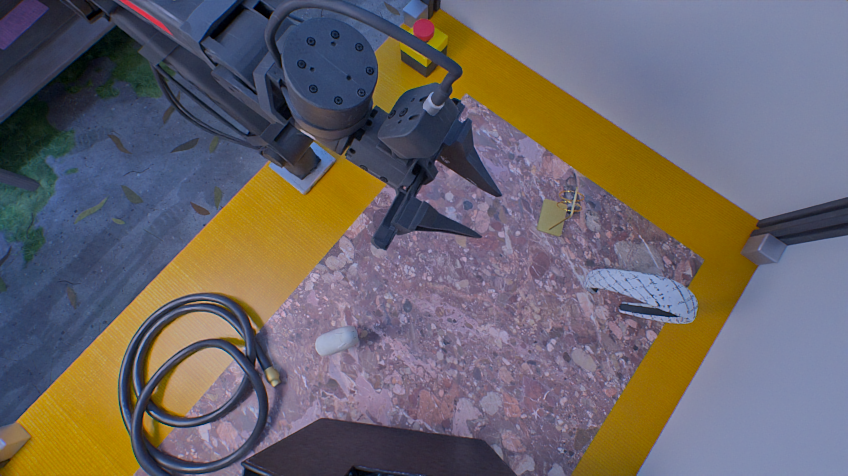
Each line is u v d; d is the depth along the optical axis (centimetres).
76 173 159.1
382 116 29.5
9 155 160.8
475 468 42.6
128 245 151.8
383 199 63.0
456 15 70.9
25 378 139.6
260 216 62.2
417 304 58.9
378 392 55.8
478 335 57.8
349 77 22.7
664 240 61.5
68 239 152.2
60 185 157.7
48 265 149.7
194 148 162.1
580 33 56.2
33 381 139.4
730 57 45.1
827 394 38.9
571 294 59.4
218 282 59.6
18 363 140.9
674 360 57.2
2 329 143.7
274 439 54.2
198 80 41.6
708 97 51.0
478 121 66.5
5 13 144.5
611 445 54.4
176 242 152.3
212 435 54.3
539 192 63.4
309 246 61.1
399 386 56.0
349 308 58.7
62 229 153.2
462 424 54.8
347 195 63.2
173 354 57.0
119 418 54.8
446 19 71.7
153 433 54.4
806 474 35.7
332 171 64.2
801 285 50.9
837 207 50.0
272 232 61.6
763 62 43.2
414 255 60.7
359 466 39.1
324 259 60.5
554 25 58.1
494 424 54.8
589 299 59.2
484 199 63.1
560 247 61.2
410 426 54.7
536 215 62.4
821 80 40.9
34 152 160.8
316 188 63.5
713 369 54.3
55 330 143.8
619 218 62.4
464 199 63.0
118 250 151.3
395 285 59.6
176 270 60.0
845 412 36.4
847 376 38.4
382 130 25.0
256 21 26.1
